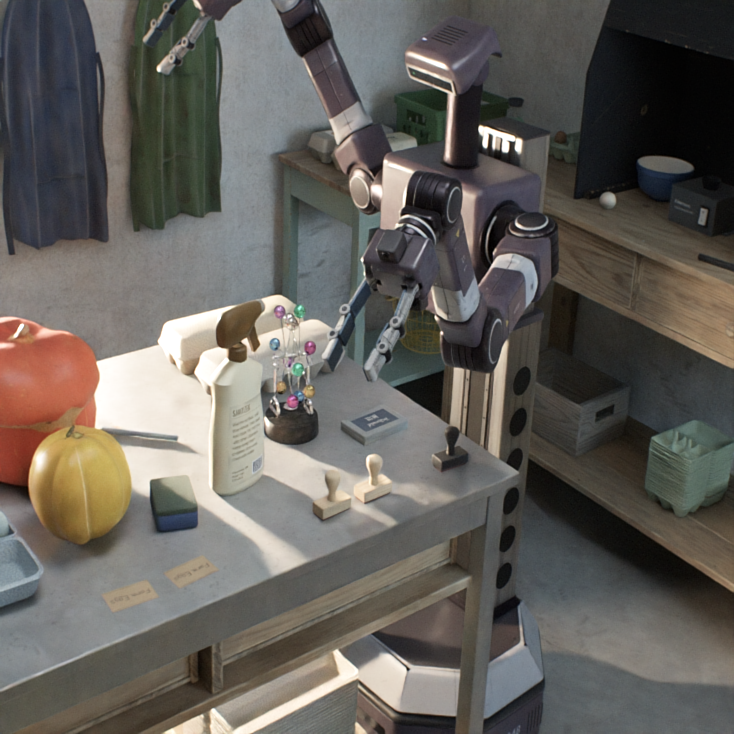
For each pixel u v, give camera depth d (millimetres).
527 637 2767
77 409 1868
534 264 2165
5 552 1717
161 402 2185
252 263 3940
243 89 3712
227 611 1714
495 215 2278
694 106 3489
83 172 3371
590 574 3473
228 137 3731
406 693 2631
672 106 3501
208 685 1791
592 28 3764
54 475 1715
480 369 1980
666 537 3270
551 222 2235
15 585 1626
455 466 2038
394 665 2662
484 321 1952
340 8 3848
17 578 1695
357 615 1970
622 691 3037
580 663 3123
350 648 2750
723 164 3445
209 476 1926
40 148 3306
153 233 3667
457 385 2699
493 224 2284
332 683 2370
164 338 2301
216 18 2304
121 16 3383
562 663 3119
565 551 3569
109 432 2068
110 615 1642
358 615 1970
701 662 3154
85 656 1570
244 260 3915
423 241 1678
